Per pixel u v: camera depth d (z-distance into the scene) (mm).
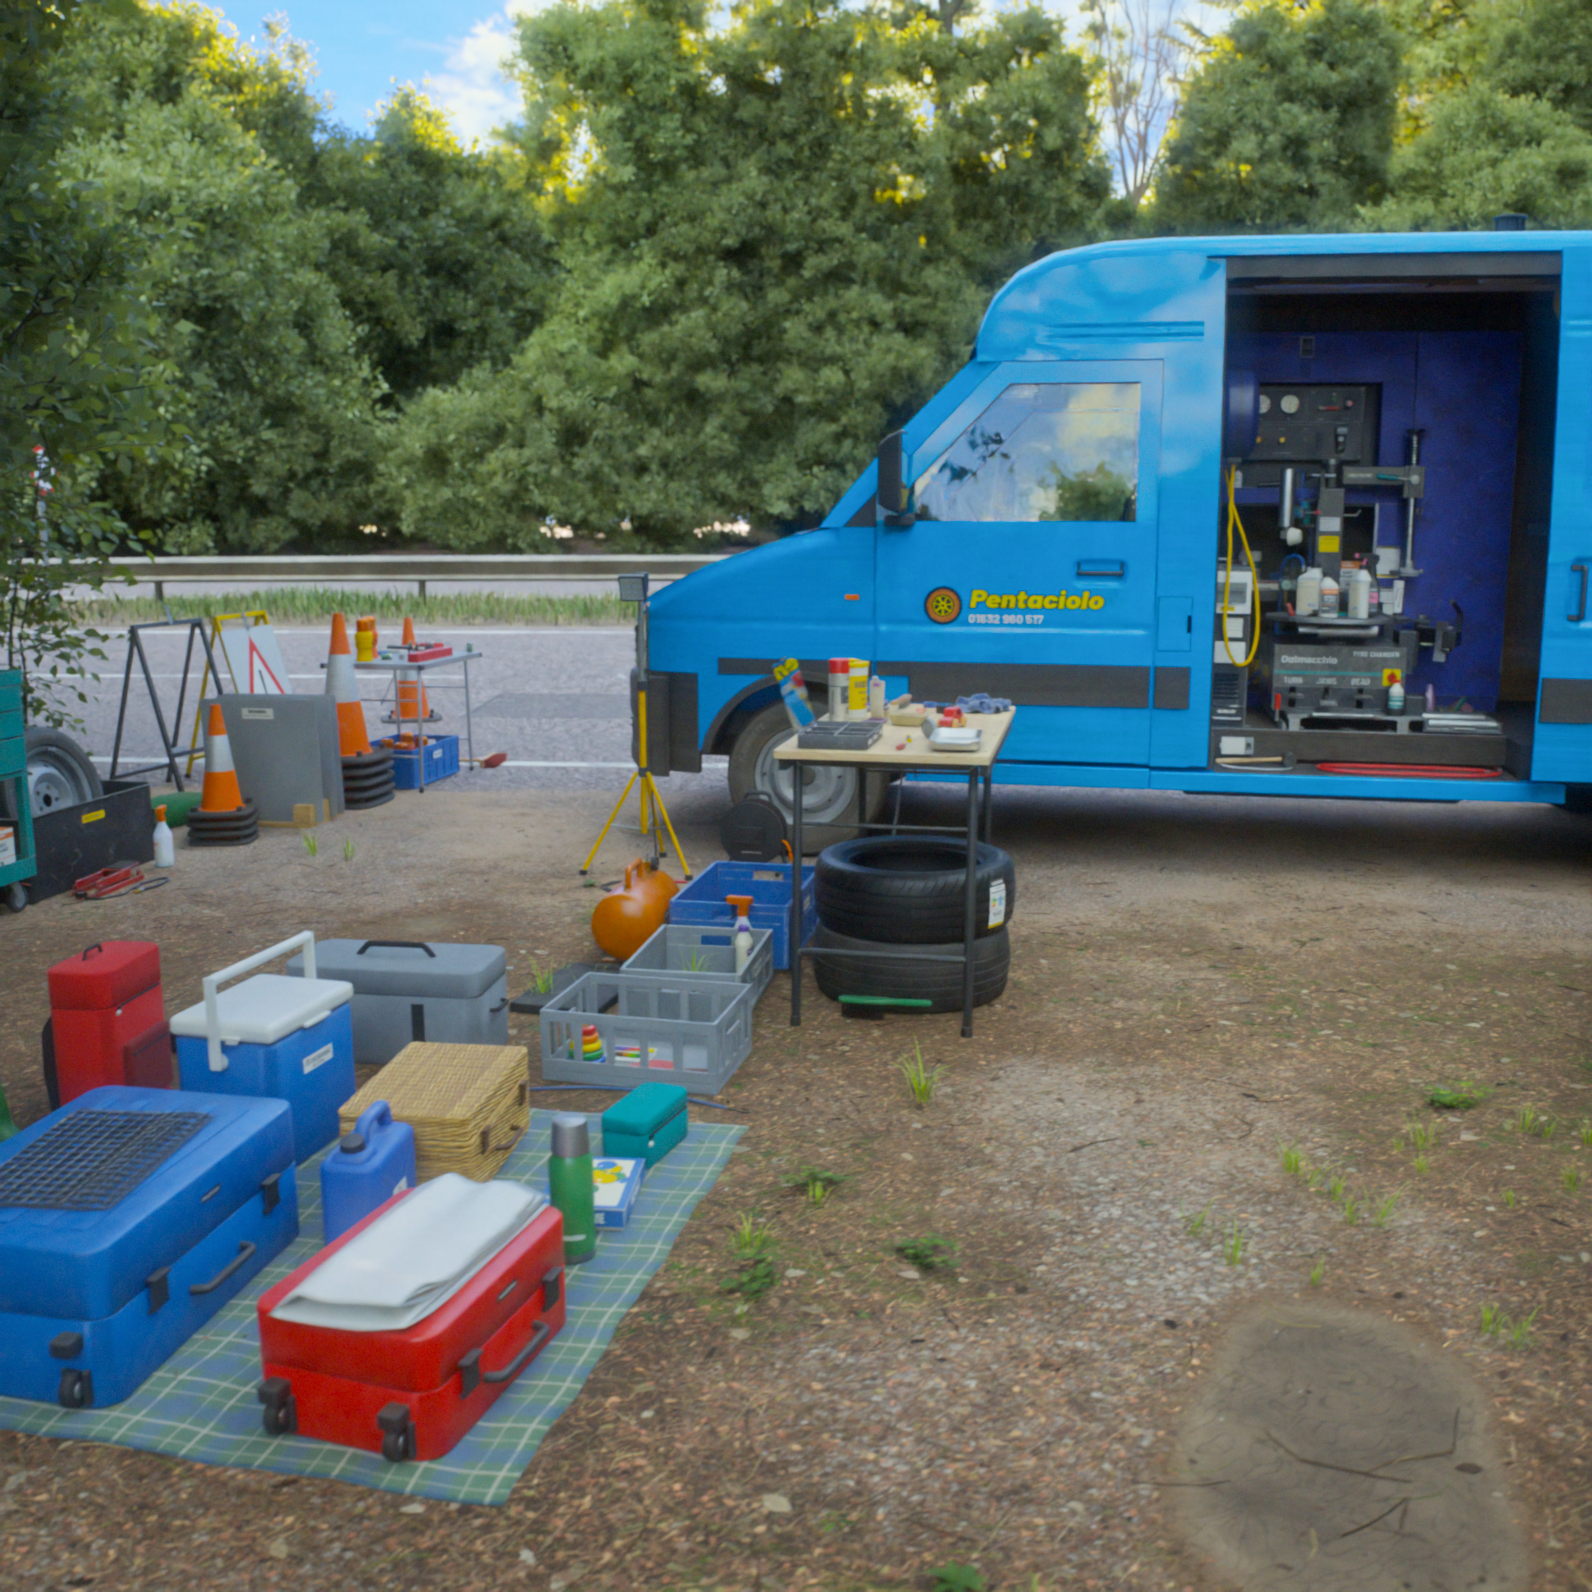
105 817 6231
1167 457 6008
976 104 32563
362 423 34480
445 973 4035
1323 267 5850
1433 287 6669
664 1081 3924
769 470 32243
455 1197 2744
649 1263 3002
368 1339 2336
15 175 9027
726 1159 3497
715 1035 3869
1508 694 7457
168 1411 2479
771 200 32154
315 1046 3501
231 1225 2841
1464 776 6038
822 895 4646
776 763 6601
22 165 9120
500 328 44496
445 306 44728
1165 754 6195
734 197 31059
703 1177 3400
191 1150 2827
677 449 32319
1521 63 34848
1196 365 5950
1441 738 6257
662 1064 4060
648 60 31721
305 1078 3465
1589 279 5532
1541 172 28952
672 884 5297
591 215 32581
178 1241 2662
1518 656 7416
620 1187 3235
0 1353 2490
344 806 7718
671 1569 2113
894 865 5064
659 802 6274
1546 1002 4608
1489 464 6797
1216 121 34434
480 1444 2404
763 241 31982
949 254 33196
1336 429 6961
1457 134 29627
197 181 31405
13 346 10420
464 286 45219
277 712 7211
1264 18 35127
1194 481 5998
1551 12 34496
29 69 7662
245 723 7249
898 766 4273
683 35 32170
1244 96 34432
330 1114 3575
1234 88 34708
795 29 31751
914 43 33870
